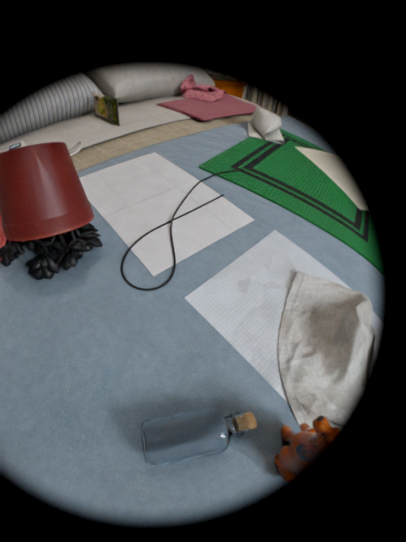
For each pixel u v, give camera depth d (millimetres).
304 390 192
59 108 583
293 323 240
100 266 289
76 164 461
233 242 309
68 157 219
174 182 390
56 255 300
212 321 245
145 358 224
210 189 378
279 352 223
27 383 208
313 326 237
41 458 170
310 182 402
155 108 650
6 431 178
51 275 268
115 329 241
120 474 169
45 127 628
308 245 308
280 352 222
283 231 323
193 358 223
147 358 224
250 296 261
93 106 644
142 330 240
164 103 668
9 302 260
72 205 227
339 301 247
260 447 177
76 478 165
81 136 526
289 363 214
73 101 585
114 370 218
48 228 217
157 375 215
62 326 243
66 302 260
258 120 504
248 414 173
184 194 370
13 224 214
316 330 234
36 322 246
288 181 398
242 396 202
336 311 241
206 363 220
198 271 282
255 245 306
